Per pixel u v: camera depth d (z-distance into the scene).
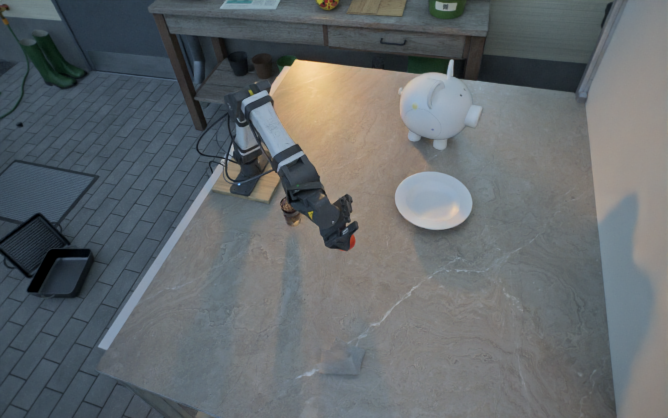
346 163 1.443
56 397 1.800
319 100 1.686
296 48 2.847
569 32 2.269
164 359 1.045
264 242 1.255
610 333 0.987
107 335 1.102
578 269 1.114
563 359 0.968
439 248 1.192
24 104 3.307
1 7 3.310
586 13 2.178
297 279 1.165
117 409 1.748
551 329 1.016
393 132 1.527
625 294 0.951
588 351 0.975
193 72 3.251
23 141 2.996
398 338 1.034
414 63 2.330
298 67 1.854
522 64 2.472
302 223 1.290
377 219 1.277
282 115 1.642
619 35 1.317
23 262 2.210
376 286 1.131
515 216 1.243
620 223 1.050
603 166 1.242
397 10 2.011
